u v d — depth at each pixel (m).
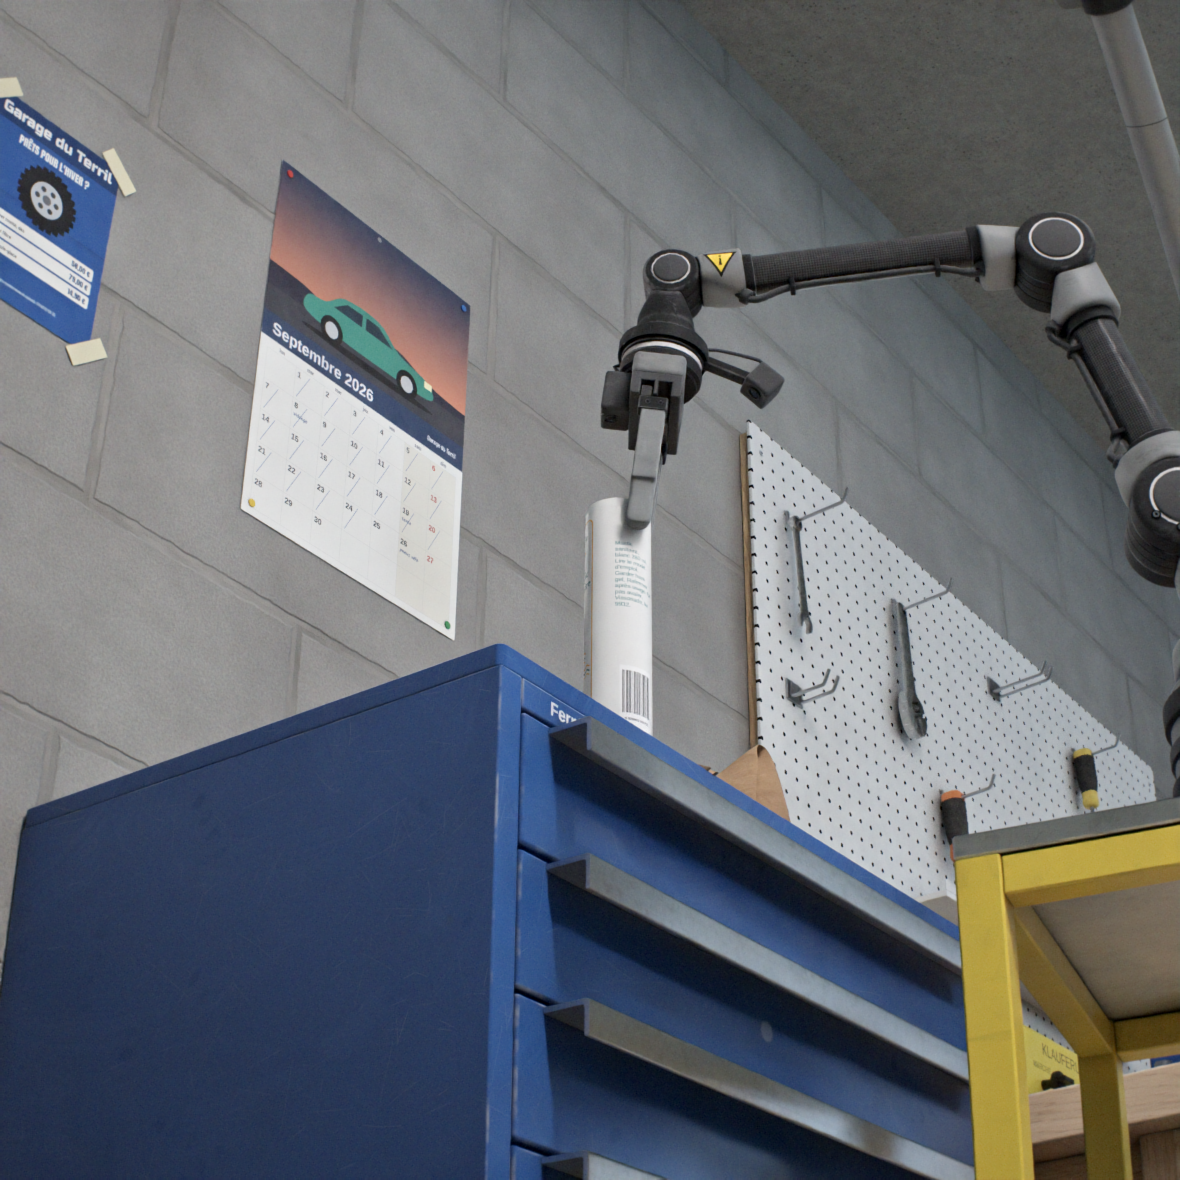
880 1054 1.578
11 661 1.611
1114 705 3.642
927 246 1.671
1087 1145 1.511
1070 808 3.257
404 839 1.313
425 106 2.370
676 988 1.377
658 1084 1.326
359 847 1.334
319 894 1.338
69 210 1.821
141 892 1.446
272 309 2.021
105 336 1.814
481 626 2.148
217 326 1.946
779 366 2.927
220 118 2.046
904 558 3.016
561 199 2.563
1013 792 3.087
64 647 1.663
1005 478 3.532
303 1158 1.248
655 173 2.798
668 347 1.627
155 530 1.793
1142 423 1.560
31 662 1.628
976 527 3.352
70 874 1.503
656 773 1.373
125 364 1.825
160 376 1.859
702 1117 1.355
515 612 2.207
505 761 1.300
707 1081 1.310
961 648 3.088
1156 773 3.723
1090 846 1.254
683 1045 1.300
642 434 1.579
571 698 1.382
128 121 1.927
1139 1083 1.816
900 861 2.710
